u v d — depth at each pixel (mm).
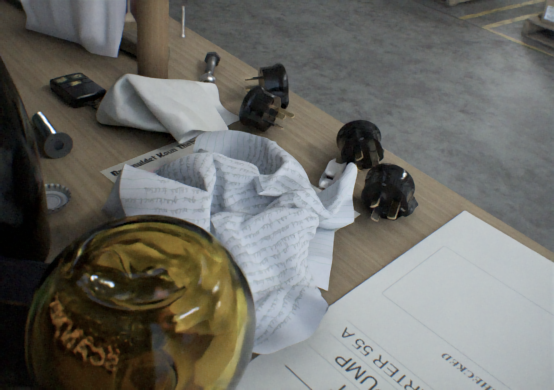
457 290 416
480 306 405
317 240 441
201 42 751
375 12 4094
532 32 4121
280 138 570
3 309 277
